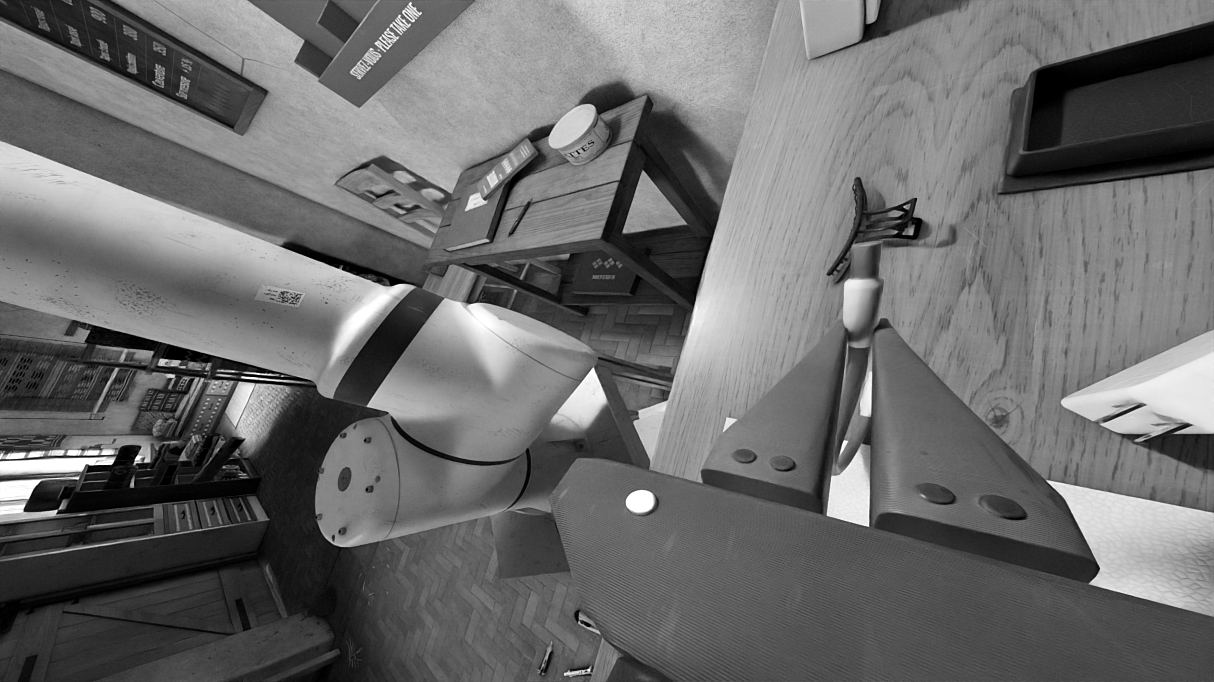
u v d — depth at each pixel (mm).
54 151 1159
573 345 362
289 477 3221
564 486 74
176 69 920
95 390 4966
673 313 1406
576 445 526
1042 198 224
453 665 1507
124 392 5161
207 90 984
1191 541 159
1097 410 168
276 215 1597
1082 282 204
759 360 294
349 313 276
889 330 114
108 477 3208
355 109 968
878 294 111
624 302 1311
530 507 504
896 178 276
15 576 2220
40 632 2056
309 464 3044
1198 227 186
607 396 540
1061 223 216
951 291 236
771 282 308
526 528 547
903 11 312
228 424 5237
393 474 313
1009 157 233
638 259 861
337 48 760
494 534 581
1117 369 187
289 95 958
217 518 3053
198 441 4704
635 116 733
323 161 1288
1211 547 156
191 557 2819
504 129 940
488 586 1527
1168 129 183
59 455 4209
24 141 1117
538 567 513
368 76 739
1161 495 169
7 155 216
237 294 245
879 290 111
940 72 280
